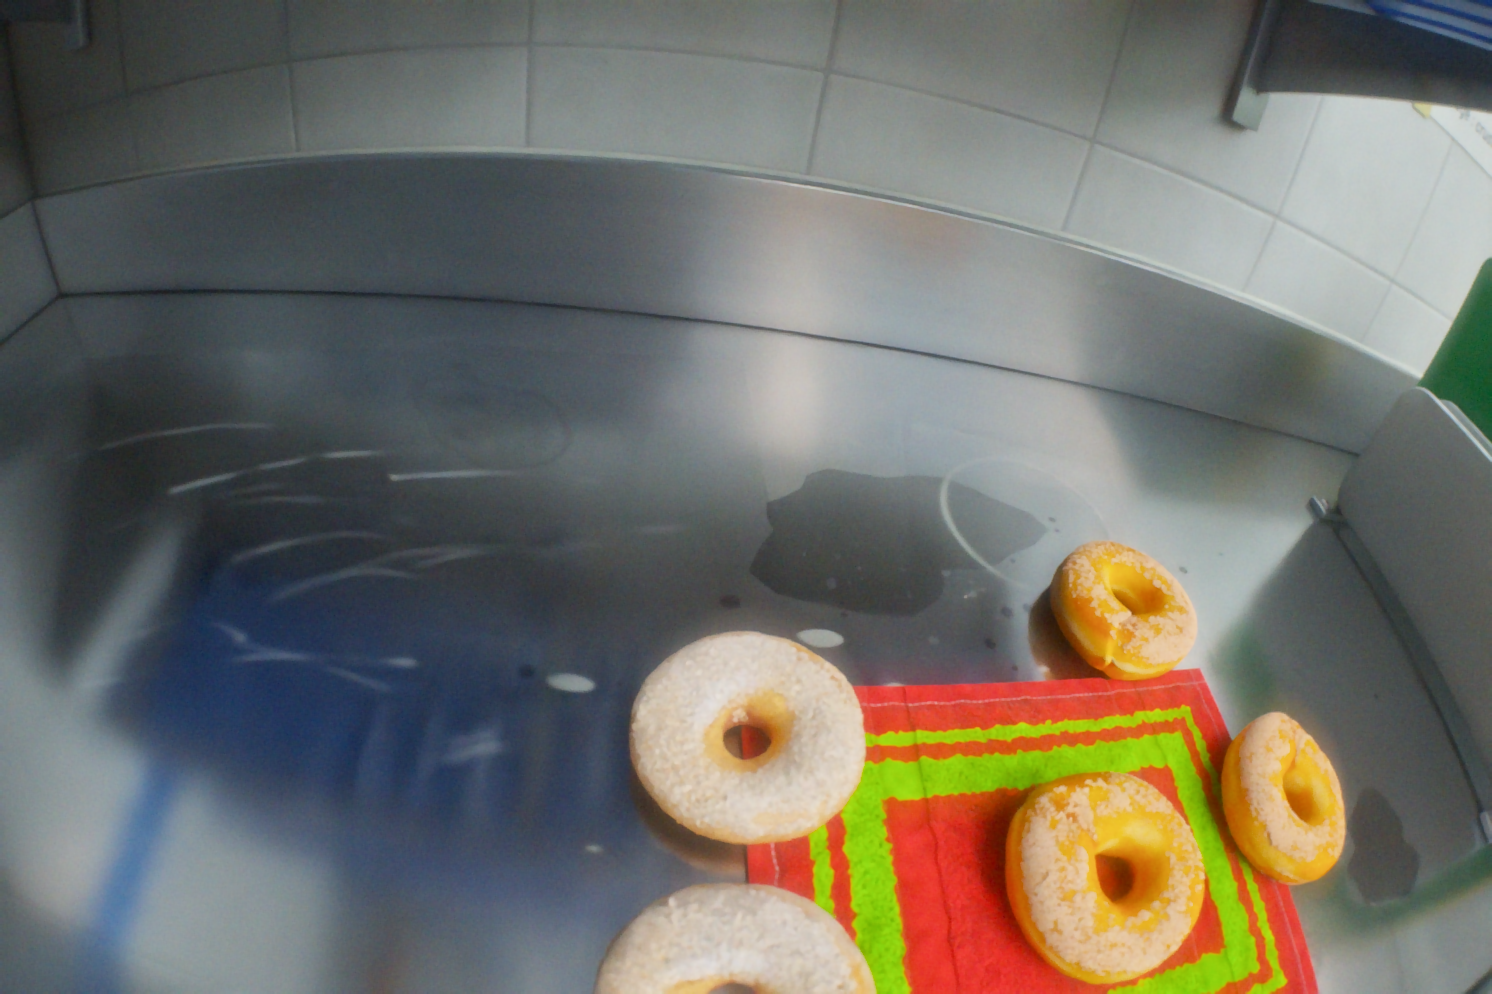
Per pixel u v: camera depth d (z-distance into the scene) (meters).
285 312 0.446
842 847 0.212
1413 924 0.163
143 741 0.188
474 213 0.433
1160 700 0.272
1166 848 0.189
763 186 0.420
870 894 0.199
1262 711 0.273
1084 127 0.382
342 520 0.299
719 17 0.353
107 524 0.263
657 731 0.210
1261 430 0.523
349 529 0.296
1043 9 0.329
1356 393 0.486
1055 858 0.186
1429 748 0.248
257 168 0.394
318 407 0.362
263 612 0.250
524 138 0.410
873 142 0.407
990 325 0.482
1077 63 0.351
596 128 0.406
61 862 0.136
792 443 0.393
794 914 0.166
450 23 0.349
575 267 0.464
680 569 0.309
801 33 0.359
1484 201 0.323
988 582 0.327
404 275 0.466
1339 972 0.156
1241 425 0.521
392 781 0.209
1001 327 0.483
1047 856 0.187
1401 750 0.249
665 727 0.211
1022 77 0.364
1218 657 0.301
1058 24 0.334
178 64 0.333
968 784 0.235
